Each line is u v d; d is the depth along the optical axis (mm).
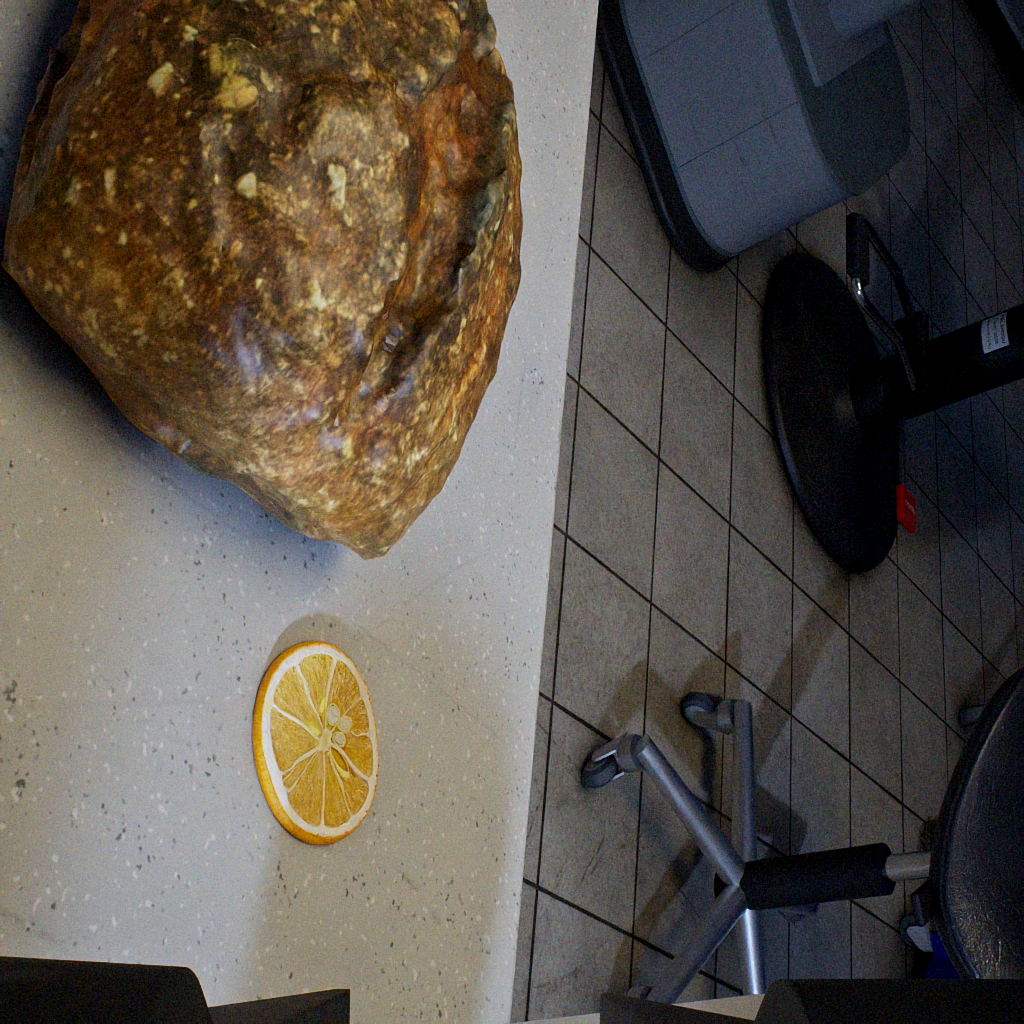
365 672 414
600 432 1967
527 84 545
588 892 1745
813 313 2521
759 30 2019
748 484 2279
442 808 429
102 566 350
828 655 2385
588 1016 300
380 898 402
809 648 2335
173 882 348
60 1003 92
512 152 385
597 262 2047
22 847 318
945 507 2940
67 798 330
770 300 2436
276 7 329
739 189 2127
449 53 350
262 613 388
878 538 2568
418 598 439
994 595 3067
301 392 338
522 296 515
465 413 379
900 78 2359
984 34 3846
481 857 439
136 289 319
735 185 2126
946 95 3480
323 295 331
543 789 1715
